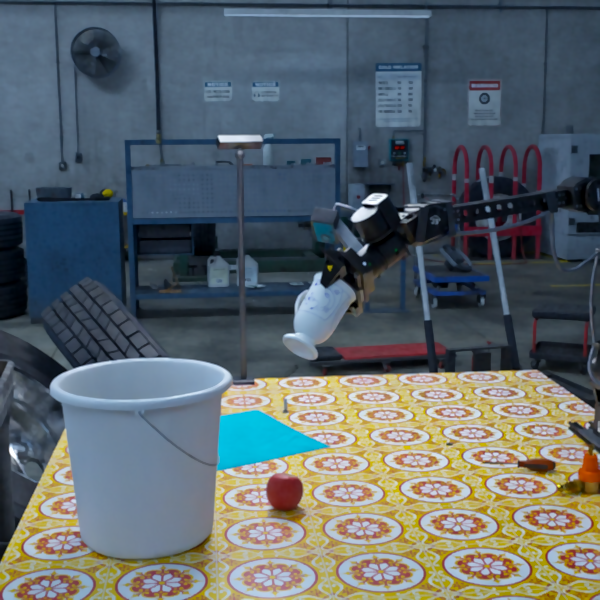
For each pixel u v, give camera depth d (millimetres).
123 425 1477
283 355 6693
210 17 11817
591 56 12467
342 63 12099
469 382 2661
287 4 11853
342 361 6132
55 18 11577
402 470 1956
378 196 1706
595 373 2032
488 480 1895
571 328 7574
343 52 12078
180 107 11947
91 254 7895
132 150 11962
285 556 1555
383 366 6187
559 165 11761
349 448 2098
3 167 11809
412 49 12176
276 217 8033
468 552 1565
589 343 7014
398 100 12255
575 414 2345
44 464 3612
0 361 2830
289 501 1724
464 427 2245
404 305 8407
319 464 1996
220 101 11990
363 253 1696
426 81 12263
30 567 1521
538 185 11838
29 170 11852
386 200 1678
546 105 12500
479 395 2525
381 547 1586
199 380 1702
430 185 12487
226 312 8392
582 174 11451
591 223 11561
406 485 1871
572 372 6147
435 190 12505
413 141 12367
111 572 1501
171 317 8174
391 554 1559
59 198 8006
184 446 1515
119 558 1546
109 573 1498
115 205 7855
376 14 10993
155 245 8093
